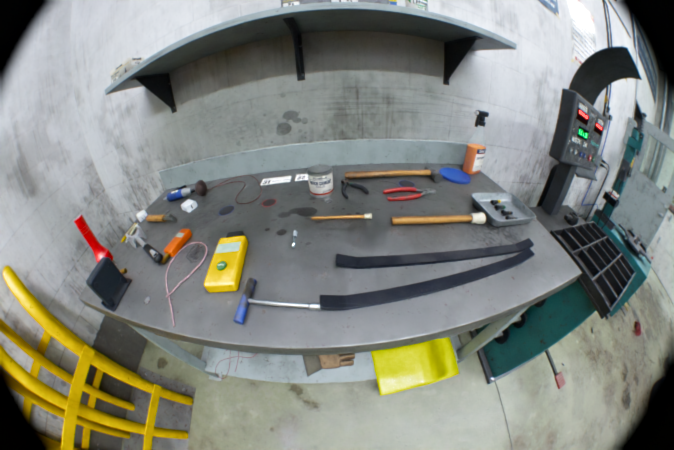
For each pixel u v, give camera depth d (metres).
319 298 0.334
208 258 0.418
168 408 0.609
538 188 0.901
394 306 0.311
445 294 0.316
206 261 0.410
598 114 0.253
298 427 0.673
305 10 0.308
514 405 0.535
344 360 0.828
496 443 0.400
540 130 0.670
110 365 0.324
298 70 0.581
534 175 0.845
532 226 0.432
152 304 0.305
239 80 0.582
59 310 0.310
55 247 0.362
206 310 0.310
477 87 0.597
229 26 0.308
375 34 0.505
